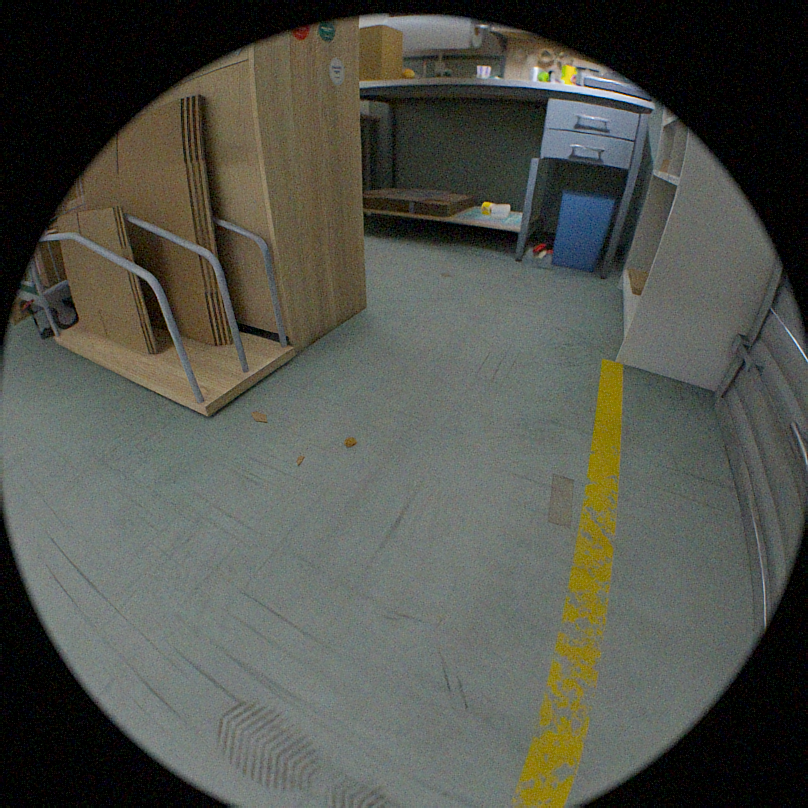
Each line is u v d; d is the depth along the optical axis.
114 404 0.955
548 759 0.409
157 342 1.141
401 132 2.505
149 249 1.036
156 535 0.650
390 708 0.460
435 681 0.488
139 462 0.791
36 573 0.557
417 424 0.916
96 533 0.642
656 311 1.036
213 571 0.603
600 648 0.518
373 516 0.702
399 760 0.413
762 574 0.553
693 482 0.779
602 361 1.187
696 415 0.975
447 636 0.537
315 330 1.218
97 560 0.599
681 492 0.757
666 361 1.103
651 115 1.756
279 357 1.073
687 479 0.787
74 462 0.781
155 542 0.638
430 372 1.105
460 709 0.460
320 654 0.512
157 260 1.043
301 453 0.828
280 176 0.869
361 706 0.461
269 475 0.775
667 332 1.053
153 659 0.484
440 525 0.690
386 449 0.844
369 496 0.739
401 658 0.512
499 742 0.428
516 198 2.447
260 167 0.820
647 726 0.426
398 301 1.528
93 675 0.447
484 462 0.819
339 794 0.379
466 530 0.682
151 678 0.463
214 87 0.731
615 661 0.502
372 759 0.413
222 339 1.113
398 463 0.811
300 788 0.381
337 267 1.214
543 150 1.662
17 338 1.326
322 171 0.993
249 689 0.468
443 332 1.314
